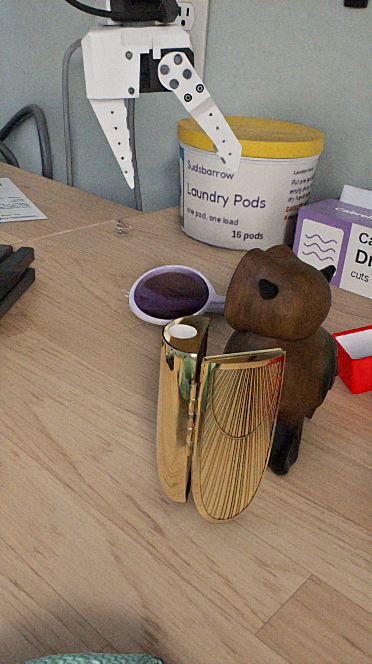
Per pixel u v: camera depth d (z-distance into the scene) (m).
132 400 0.374
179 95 0.387
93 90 0.385
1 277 0.433
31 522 0.282
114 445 0.335
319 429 0.362
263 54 0.693
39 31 0.936
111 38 0.370
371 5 0.599
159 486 0.309
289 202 0.607
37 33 0.940
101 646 0.230
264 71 0.699
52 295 0.499
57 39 0.914
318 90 0.662
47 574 0.257
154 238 0.640
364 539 0.287
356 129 0.647
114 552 0.270
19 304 0.480
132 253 0.596
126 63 0.377
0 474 0.308
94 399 0.372
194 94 0.387
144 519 0.288
